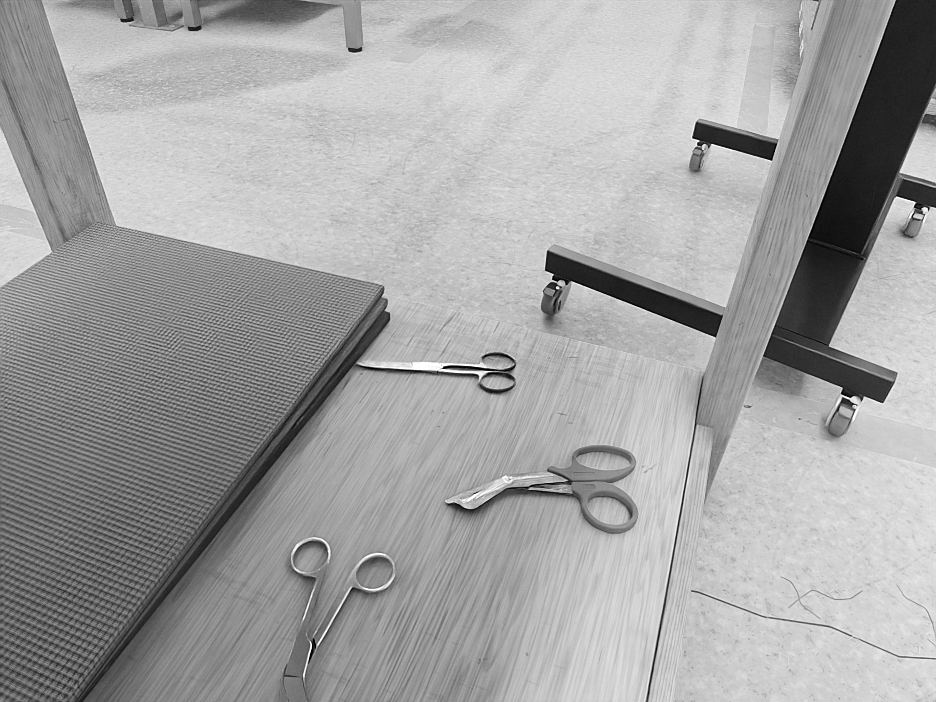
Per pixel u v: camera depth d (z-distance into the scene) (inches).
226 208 53.54
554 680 20.42
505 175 58.68
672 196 56.59
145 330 29.93
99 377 27.63
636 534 24.38
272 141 62.90
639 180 58.60
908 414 38.09
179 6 96.74
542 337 32.52
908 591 29.77
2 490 23.28
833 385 39.77
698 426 28.41
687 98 73.40
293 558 23.21
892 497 33.68
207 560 23.19
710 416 28.08
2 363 28.12
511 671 20.60
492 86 74.53
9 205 53.43
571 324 43.51
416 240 50.55
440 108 69.53
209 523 23.07
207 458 24.61
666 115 69.63
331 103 70.00
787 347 36.55
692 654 27.54
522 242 50.67
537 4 100.49
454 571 23.12
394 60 80.23
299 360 28.68
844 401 35.72
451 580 22.87
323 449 27.03
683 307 39.00
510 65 79.83
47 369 27.91
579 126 66.91
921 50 35.20
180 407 26.48
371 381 30.00
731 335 25.43
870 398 35.32
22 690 18.27
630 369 30.96
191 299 31.68
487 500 25.06
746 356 25.75
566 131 65.93
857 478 34.56
